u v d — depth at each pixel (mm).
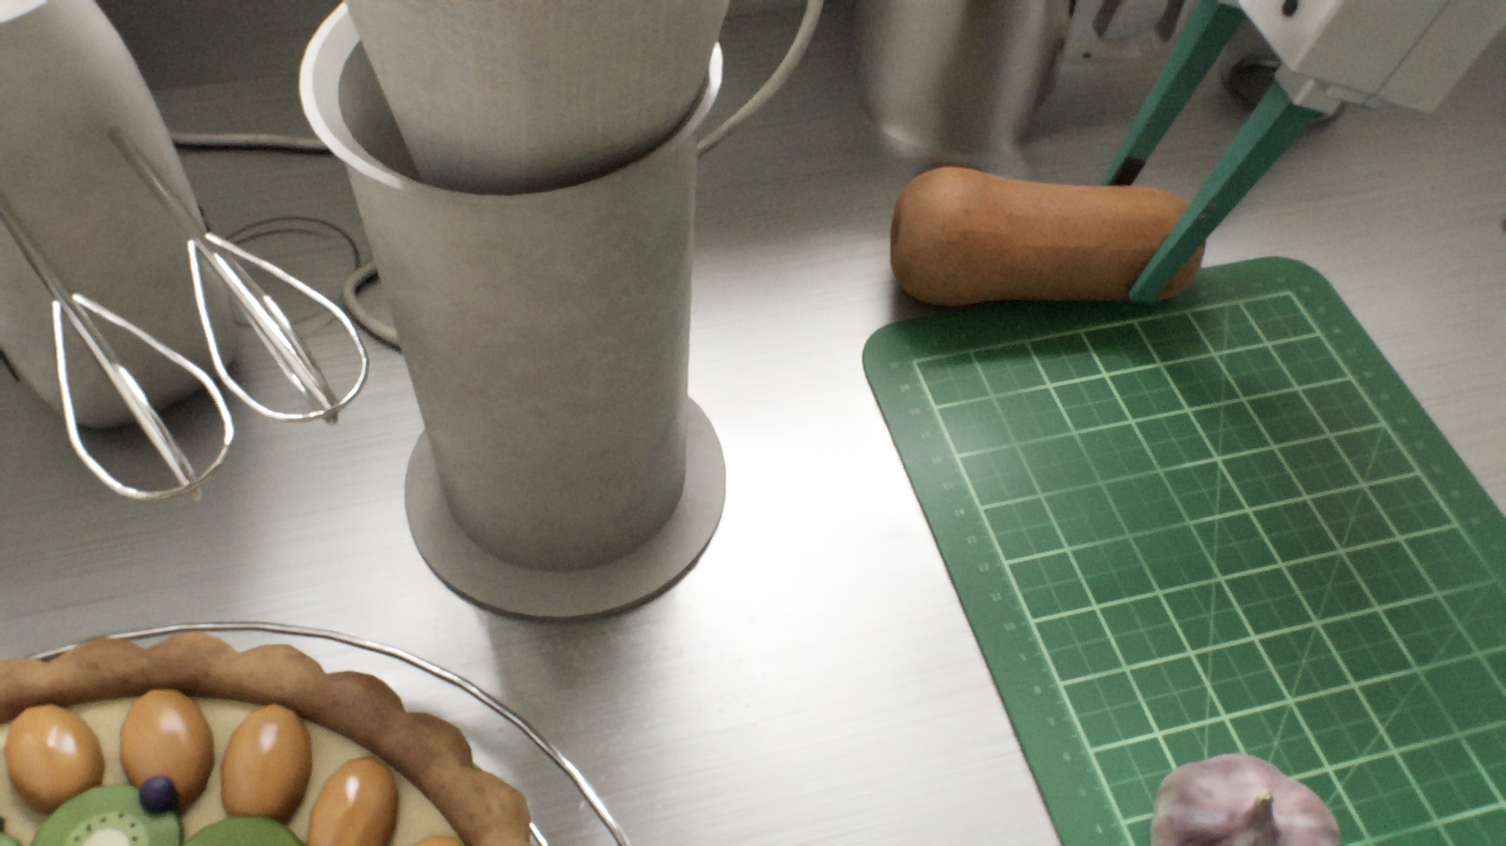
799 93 651
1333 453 515
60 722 367
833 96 651
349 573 469
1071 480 503
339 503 488
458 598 464
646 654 453
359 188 342
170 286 464
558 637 456
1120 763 430
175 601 460
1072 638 459
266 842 349
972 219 519
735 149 623
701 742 433
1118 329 554
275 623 436
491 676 446
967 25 565
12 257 416
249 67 640
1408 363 551
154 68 628
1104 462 509
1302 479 507
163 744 362
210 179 598
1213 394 532
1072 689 447
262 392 520
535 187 325
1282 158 632
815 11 515
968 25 565
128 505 484
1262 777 387
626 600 461
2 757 370
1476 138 647
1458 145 643
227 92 637
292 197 592
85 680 379
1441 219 608
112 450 500
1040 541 485
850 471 505
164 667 382
